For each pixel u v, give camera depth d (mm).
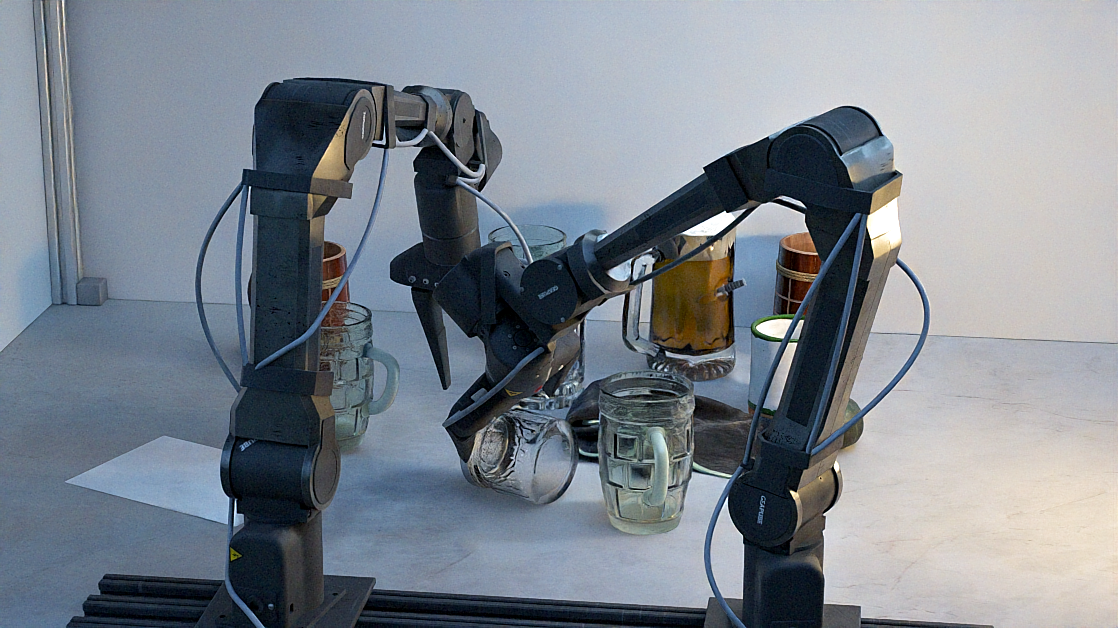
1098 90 2737
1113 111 2742
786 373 2542
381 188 2063
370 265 2912
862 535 2298
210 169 2902
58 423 2570
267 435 2028
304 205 1988
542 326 2062
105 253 2952
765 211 2829
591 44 2796
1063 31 2722
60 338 2830
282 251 2000
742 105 2795
